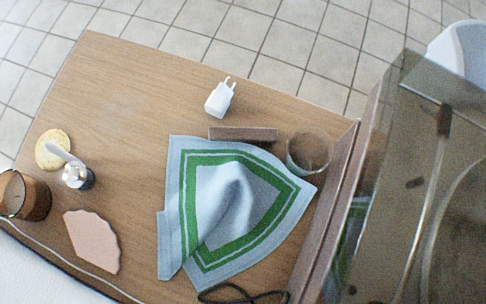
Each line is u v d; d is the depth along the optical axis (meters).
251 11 1.410
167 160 0.555
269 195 0.541
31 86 1.318
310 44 1.368
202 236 0.509
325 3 1.431
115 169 0.551
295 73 1.330
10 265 0.389
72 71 0.601
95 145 0.562
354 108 1.294
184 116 0.576
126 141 0.564
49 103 0.583
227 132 0.533
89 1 1.438
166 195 0.536
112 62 0.605
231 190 0.518
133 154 0.558
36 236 0.517
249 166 0.550
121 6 1.423
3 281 0.325
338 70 1.337
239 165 0.536
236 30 1.382
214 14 1.405
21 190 0.483
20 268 0.403
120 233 0.523
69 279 0.486
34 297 0.339
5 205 0.473
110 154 0.558
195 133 0.568
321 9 1.420
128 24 1.394
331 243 0.353
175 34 1.376
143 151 0.560
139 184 0.545
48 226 0.523
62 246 0.515
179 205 0.528
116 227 0.526
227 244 0.520
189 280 0.506
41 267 0.463
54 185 0.542
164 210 0.535
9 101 1.302
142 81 0.594
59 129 0.570
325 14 1.413
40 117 0.576
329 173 0.519
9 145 1.245
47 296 0.367
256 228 0.521
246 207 0.514
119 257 0.507
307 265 0.419
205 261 0.513
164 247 0.518
